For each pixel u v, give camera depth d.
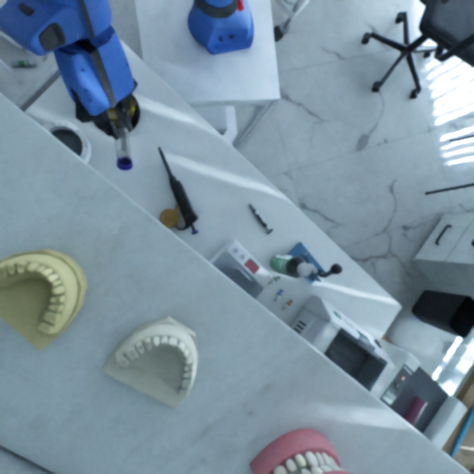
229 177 0.721
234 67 0.899
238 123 1.624
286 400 0.266
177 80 0.859
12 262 0.184
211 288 0.244
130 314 0.229
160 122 0.675
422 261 1.852
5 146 0.203
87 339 0.222
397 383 0.891
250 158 1.650
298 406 0.269
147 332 0.213
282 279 0.768
